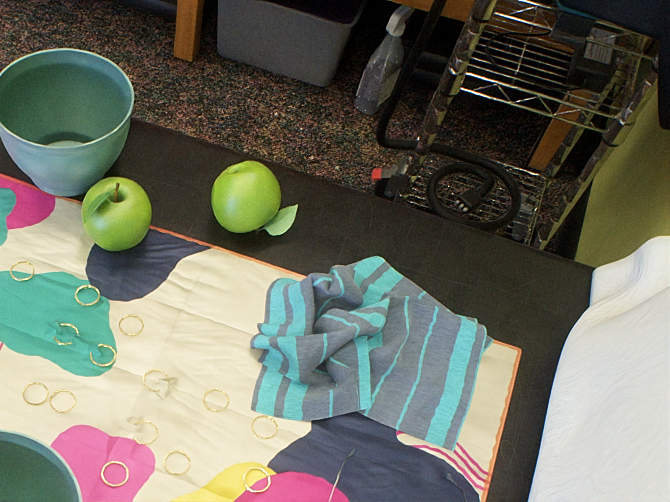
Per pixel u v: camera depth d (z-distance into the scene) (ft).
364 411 2.801
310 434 2.760
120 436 2.730
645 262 2.807
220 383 2.840
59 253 3.076
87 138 3.290
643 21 3.765
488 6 4.117
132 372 2.850
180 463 2.698
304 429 2.767
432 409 2.810
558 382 2.711
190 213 3.186
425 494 2.672
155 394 2.803
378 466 2.713
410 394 2.836
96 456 2.700
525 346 2.949
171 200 3.213
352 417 2.794
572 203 4.885
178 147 3.353
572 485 2.368
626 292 2.840
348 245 3.137
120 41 7.347
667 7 3.519
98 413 2.773
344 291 2.836
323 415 2.769
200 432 2.752
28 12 7.489
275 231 3.104
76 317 2.948
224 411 2.790
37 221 3.143
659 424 2.162
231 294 3.013
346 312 2.837
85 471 2.675
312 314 2.833
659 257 2.767
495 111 7.077
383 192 6.474
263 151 6.788
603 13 3.822
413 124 6.978
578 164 6.818
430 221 3.215
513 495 2.682
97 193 2.918
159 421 2.766
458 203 5.653
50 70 3.130
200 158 3.327
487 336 2.956
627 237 4.968
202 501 2.639
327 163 6.747
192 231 3.145
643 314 2.510
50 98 3.215
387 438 2.761
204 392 2.822
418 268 3.097
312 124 6.945
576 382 2.611
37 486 2.501
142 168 3.287
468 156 5.830
